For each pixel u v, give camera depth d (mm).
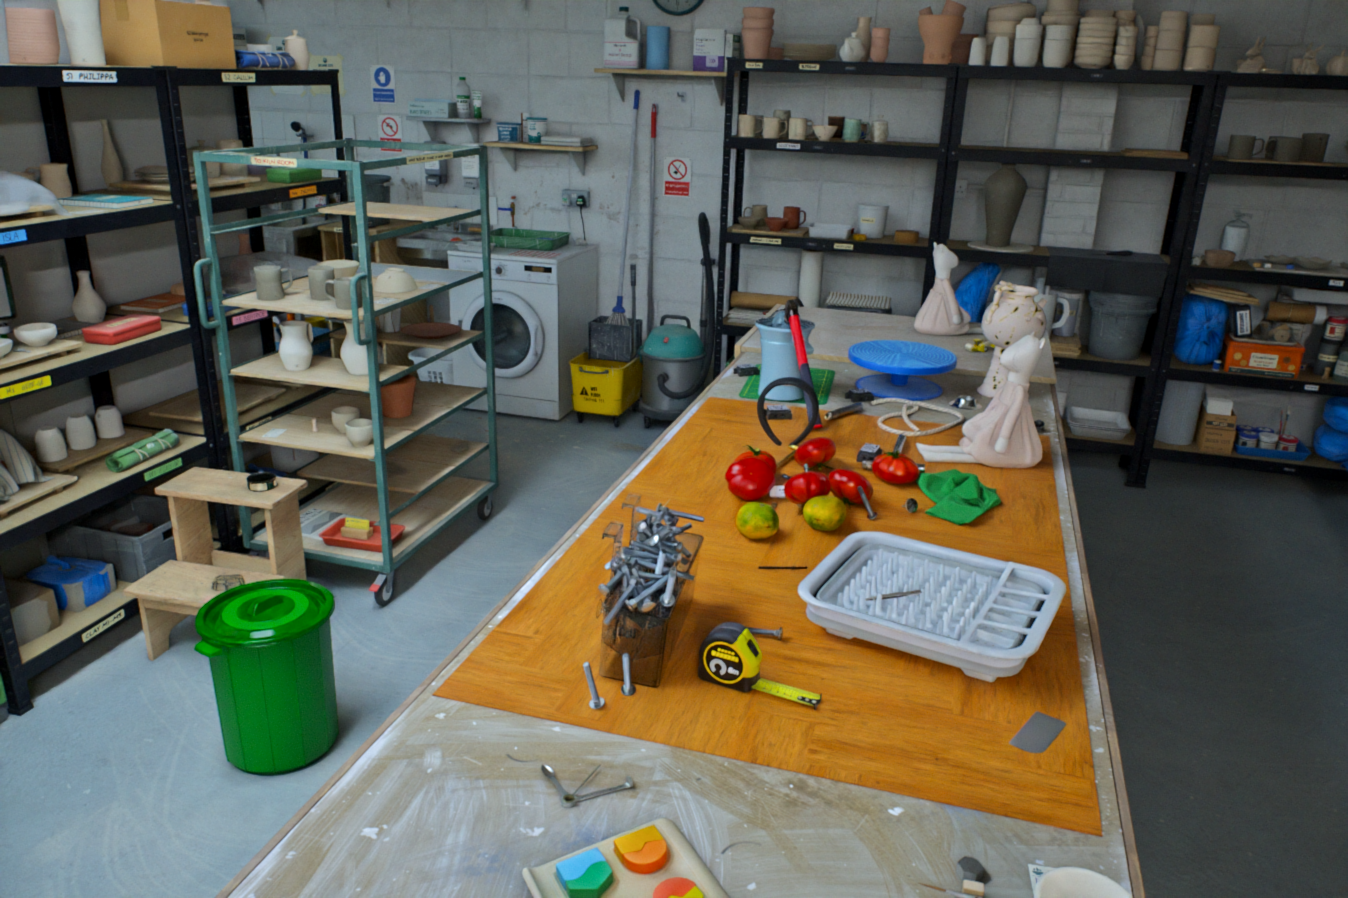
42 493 2902
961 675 1505
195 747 2730
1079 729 1388
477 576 3692
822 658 1538
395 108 5641
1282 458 4533
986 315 2801
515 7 5268
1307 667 3280
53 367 2807
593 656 1524
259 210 4121
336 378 3297
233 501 3050
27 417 3270
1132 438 4746
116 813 2483
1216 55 4457
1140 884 1125
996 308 2771
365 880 1096
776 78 5014
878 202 5067
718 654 1439
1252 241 4652
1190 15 4439
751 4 4936
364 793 1226
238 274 3796
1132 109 4617
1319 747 2882
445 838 1159
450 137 5604
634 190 5405
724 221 4857
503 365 5270
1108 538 4169
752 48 4591
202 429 3514
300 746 2624
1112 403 5063
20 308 3196
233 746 2608
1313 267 4303
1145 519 4363
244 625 2528
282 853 1129
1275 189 4559
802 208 5183
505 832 1171
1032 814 1224
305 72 3650
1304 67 4018
